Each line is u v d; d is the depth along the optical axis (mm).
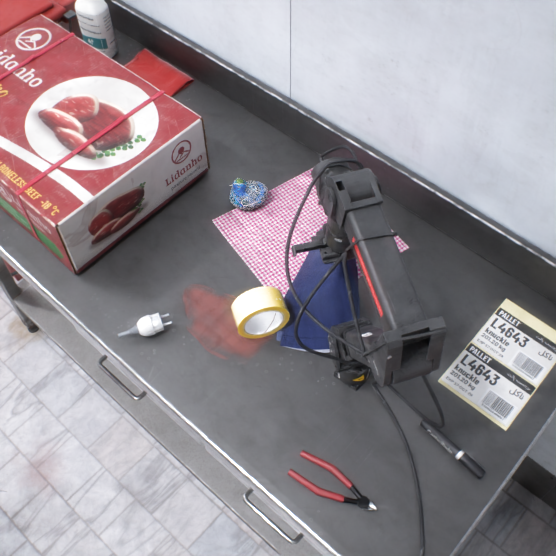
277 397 1283
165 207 1549
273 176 1598
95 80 1544
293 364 1322
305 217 1526
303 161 1624
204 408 1272
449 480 1188
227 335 1359
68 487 2043
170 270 1451
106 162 1397
